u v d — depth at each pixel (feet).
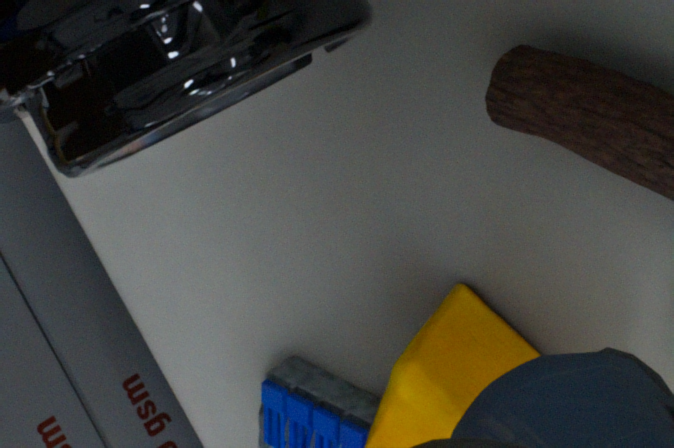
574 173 0.802
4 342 2.769
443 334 0.832
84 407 2.847
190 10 0.625
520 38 0.789
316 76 0.874
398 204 0.877
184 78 0.623
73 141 0.644
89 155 0.644
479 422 0.371
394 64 0.840
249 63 0.629
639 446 0.356
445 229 0.865
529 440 0.360
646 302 0.808
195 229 0.979
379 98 0.855
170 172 0.972
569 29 0.770
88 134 0.638
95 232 1.035
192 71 0.624
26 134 2.889
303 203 0.918
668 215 0.780
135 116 0.627
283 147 0.910
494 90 0.757
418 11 0.818
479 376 0.827
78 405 2.834
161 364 1.050
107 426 2.860
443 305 0.849
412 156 0.858
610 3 0.752
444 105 0.832
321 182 0.903
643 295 0.807
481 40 0.802
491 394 0.376
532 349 0.856
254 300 0.974
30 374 2.787
